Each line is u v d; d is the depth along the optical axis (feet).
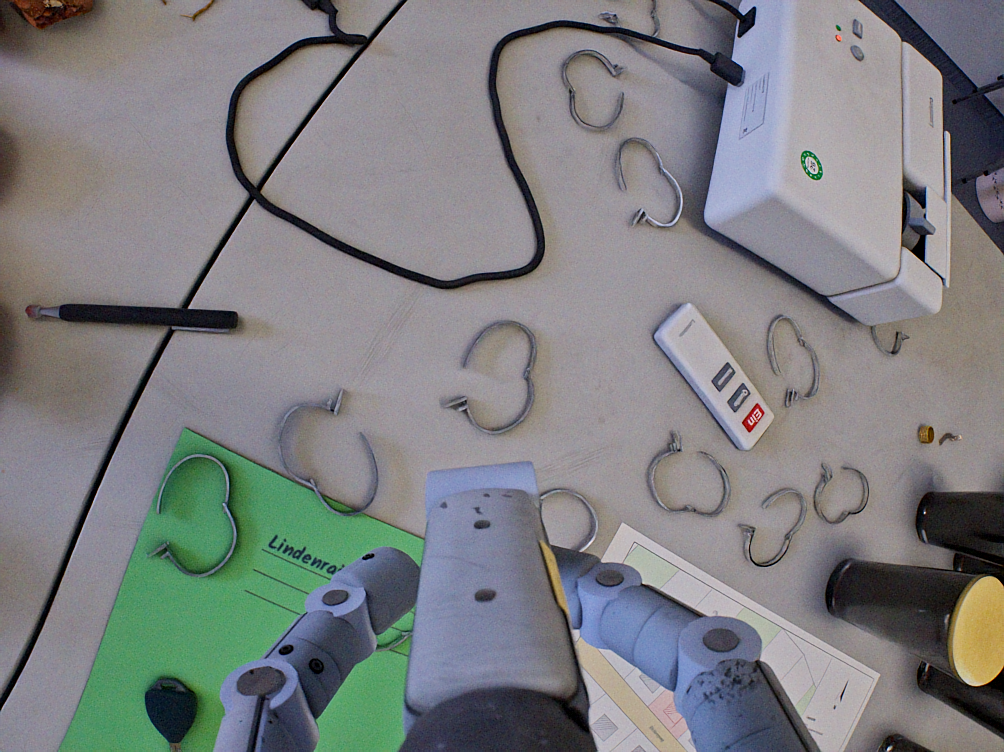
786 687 1.433
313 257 1.170
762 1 1.361
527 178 1.320
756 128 1.227
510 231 1.297
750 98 1.292
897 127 1.282
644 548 1.327
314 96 1.194
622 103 1.390
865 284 1.312
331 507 1.123
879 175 1.224
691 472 1.380
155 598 1.009
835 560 1.511
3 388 0.955
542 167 1.333
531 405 1.259
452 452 1.220
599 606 0.394
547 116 1.350
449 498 0.259
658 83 1.459
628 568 0.425
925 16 5.454
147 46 1.085
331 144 1.197
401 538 1.165
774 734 0.233
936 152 1.335
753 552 1.420
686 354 1.341
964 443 1.766
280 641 0.364
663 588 1.334
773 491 1.452
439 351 1.230
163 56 1.096
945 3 5.233
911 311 1.324
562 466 1.286
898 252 1.217
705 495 1.387
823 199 1.143
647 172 1.417
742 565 1.407
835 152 1.176
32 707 0.912
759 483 1.440
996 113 5.994
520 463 0.289
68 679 0.939
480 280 1.252
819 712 1.470
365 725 1.104
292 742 0.276
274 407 1.126
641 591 0.389
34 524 0.953
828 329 1.559
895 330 1.665
